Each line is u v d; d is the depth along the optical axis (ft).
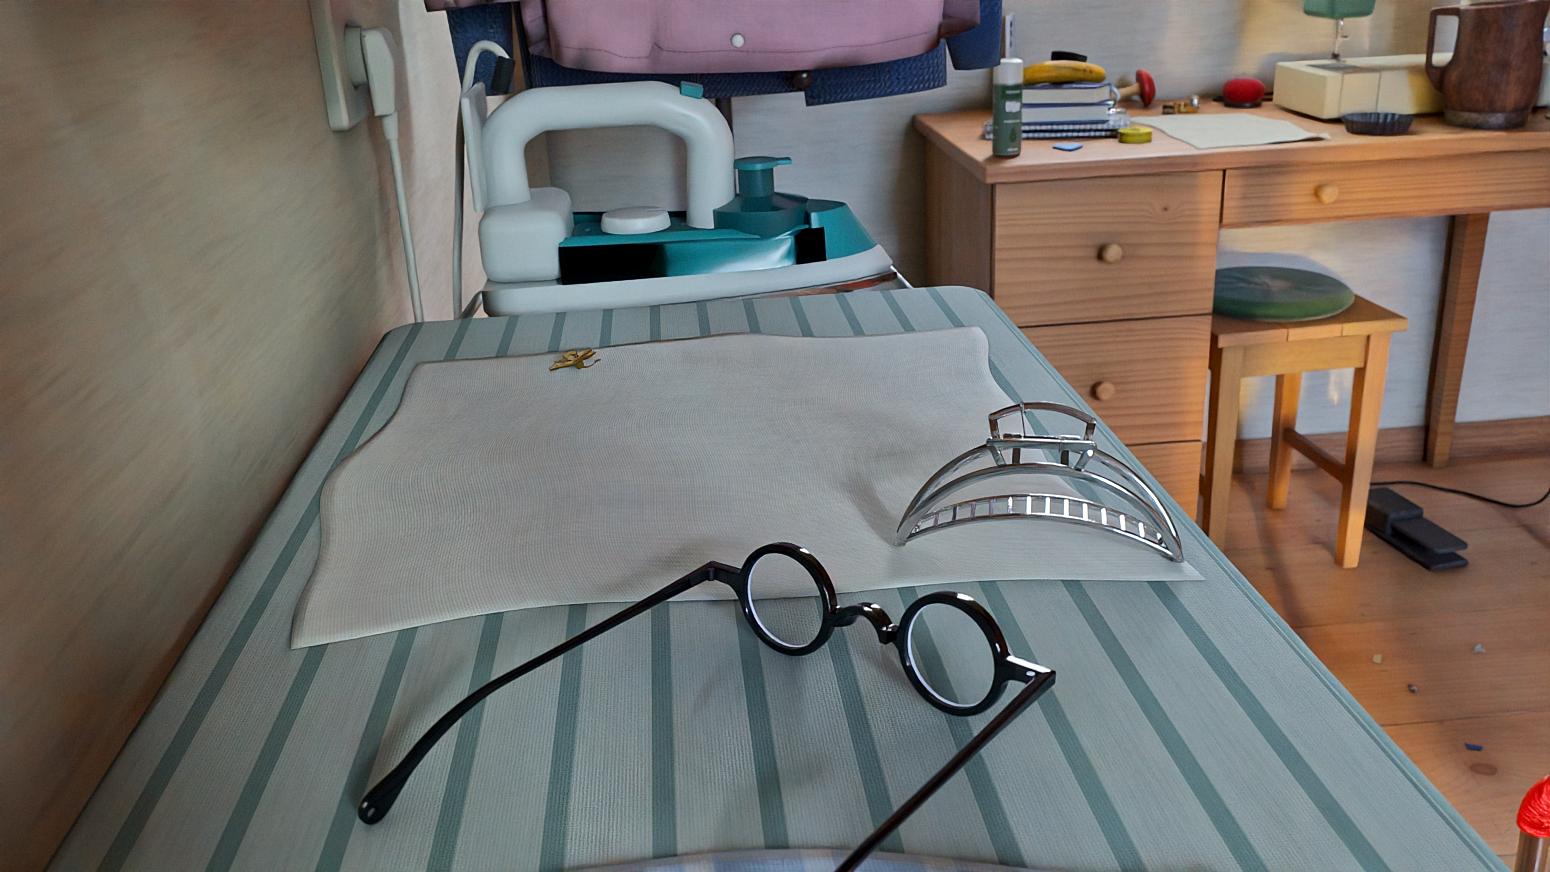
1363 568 7.528
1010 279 6.437
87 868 1.183
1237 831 1.160
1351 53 7.914
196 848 1.202
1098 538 1.697
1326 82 6.761
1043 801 1.211
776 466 1.969
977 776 1.250
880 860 1.137
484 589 1.642
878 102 7.764
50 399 1.415
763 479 1.926
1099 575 1.604
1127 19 7.722
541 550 1.739
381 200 3.118
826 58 3.416
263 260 2.186
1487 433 8.876
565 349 2.565
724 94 3.869
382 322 3.031
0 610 1.281
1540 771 5.746
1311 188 6.420
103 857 1.196
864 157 7.873
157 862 1.186
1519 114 6.413
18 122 1.390
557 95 2.875
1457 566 7.500
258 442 2.090
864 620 1.534
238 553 1.961
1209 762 1.254
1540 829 3.559
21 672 1.312
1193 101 7.441
